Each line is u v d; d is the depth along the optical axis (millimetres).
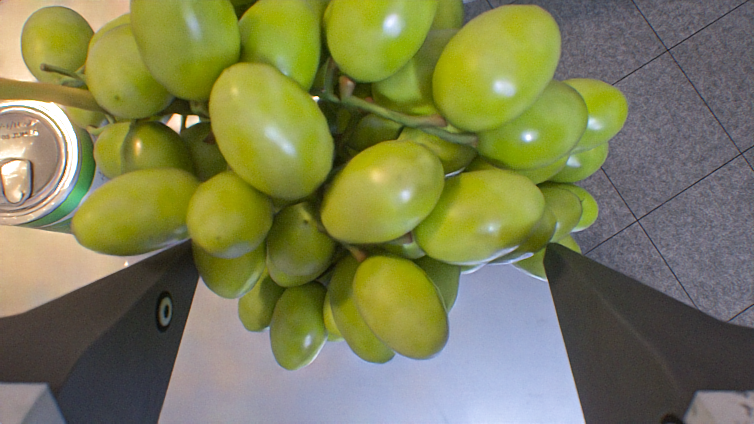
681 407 72
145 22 86
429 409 375
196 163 133
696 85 1276
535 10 96
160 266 110
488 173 106
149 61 91
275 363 378
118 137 134
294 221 112
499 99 95
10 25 406
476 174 106
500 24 94
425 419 374
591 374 101
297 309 140
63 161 286
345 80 103
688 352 79
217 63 93
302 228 111
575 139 113
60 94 109
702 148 1259
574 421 373
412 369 378
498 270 385
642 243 1236
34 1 408
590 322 102
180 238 107
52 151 287
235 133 89
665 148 1260
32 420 66
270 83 89
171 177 105
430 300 105
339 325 122
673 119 1267
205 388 377
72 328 84
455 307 382
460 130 123
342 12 95
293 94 91
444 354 379
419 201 96
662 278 1227
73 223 96
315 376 377
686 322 88
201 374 378
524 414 374
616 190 1249
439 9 124
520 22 94
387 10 92
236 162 93
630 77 1279
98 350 81
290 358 140
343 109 125
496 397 375
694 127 1265
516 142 108
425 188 96
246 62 101
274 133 89
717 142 1261
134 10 86
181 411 375
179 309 115
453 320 381
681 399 72
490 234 101
